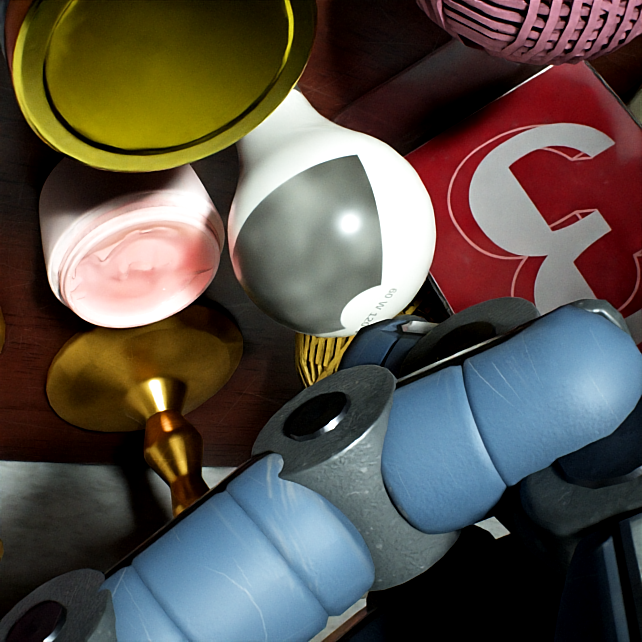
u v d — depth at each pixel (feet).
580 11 0.741
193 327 1.314
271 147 0.867
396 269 0.822
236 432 1.655
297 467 0.276
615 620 0.197
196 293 1.077
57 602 0.279
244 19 0.649
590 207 1.088
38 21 0.580
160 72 0.657
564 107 1.156
